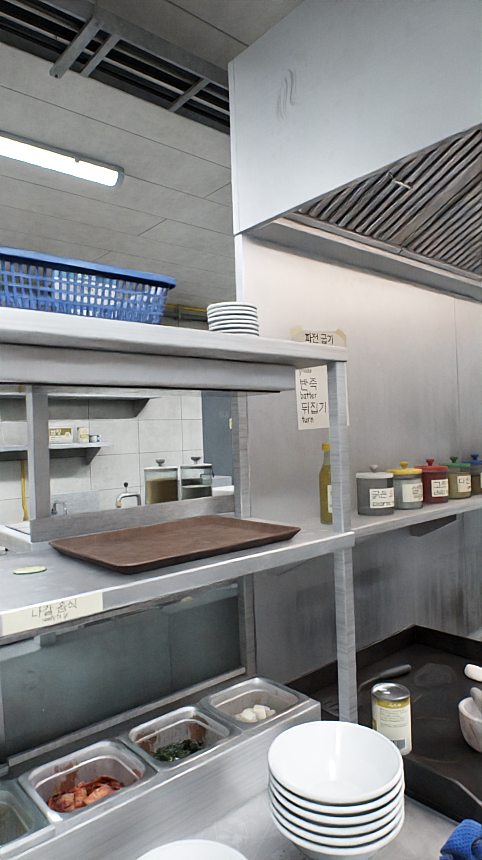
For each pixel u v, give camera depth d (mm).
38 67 1630
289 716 1029
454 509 1506
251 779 956
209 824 894
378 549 1563
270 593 1285
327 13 1061
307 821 749
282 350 908
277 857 818
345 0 1027
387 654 1533
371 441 1559
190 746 1007
